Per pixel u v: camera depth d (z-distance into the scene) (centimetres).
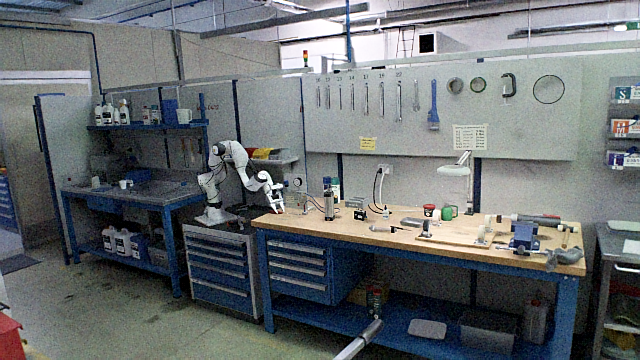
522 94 238.9
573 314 187.6
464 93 256.2
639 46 207.3
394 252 231.3
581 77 221.2
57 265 445.5
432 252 216.9
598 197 232.6
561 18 970.3
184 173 415.2
